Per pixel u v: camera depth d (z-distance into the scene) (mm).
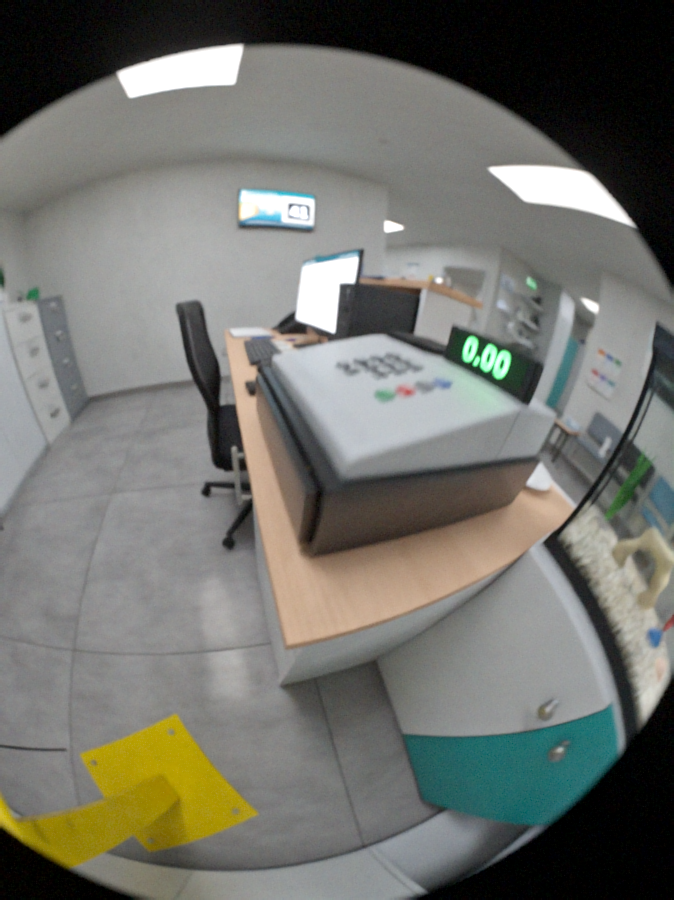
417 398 238
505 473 250
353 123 466
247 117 475
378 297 512
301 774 448
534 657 195
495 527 296
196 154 914
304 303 998
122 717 537
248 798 374
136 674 672
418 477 215
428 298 495
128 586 940
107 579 951
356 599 232
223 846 202
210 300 2116
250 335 1242
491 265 2033
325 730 567
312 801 364
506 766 131
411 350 345
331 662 407
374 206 1553
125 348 2220
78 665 642
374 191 1416
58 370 1762
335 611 223
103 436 1865
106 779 324
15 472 1246
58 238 1160
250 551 1117
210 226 1589
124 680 645
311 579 250
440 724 355
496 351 218
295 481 247
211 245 1730
